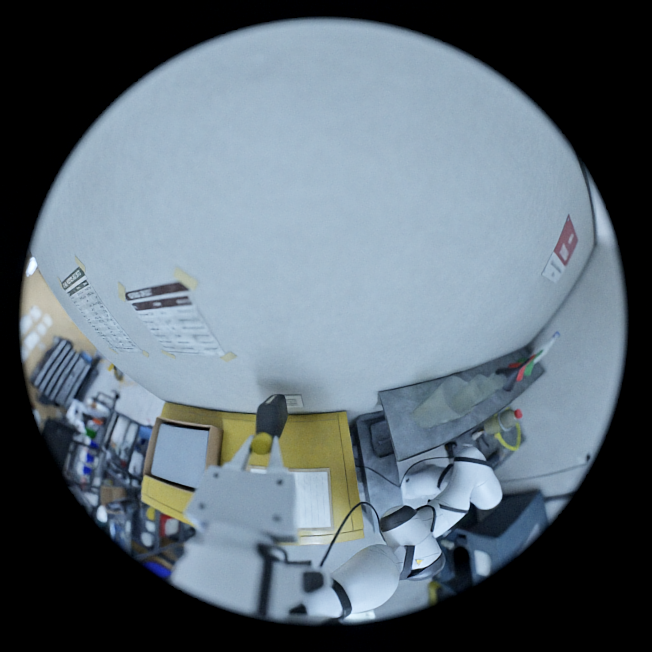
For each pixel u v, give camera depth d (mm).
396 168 102
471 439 552
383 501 414
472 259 171
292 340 256
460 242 154
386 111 62
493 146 57
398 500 407
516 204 99
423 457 539
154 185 75
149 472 221
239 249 148
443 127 62
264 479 117
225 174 94
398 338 281
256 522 66
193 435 378
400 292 208
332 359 305
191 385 368
